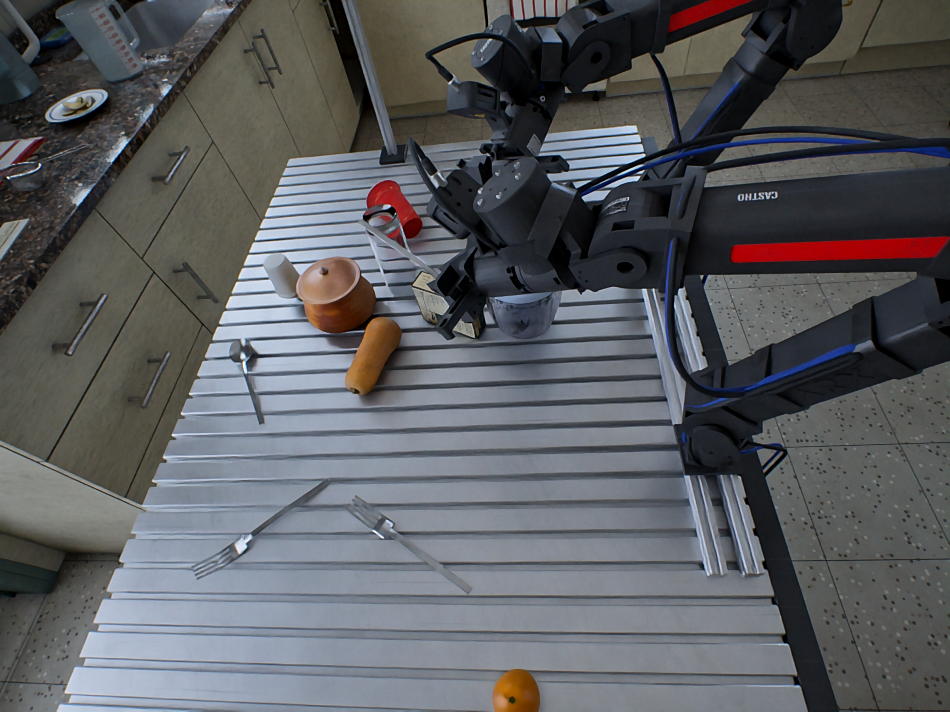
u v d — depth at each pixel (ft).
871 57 7.573
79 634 4.188
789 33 1.744
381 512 2.114
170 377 3.616
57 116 3.491
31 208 2.887
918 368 1.203
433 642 1.804
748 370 1.561
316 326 2.675
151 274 3.481
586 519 1.995
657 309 2.500
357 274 2.608
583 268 1.245
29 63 3.929
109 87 3.794
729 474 1.961
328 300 2.523
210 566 2.035
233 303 2.983
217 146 4.300
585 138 3.570
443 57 7.555
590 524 1.982
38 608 4.354
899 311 1.175
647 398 2.298
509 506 2.103
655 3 1.635
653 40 1.716
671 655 1.693
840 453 4.320
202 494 2.264
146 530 2.192
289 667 1.845
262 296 2.988
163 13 5.358
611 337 2.519
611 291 2.682
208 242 4.122
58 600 4.381
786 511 4.096
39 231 2.732
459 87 1.636
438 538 2.060
